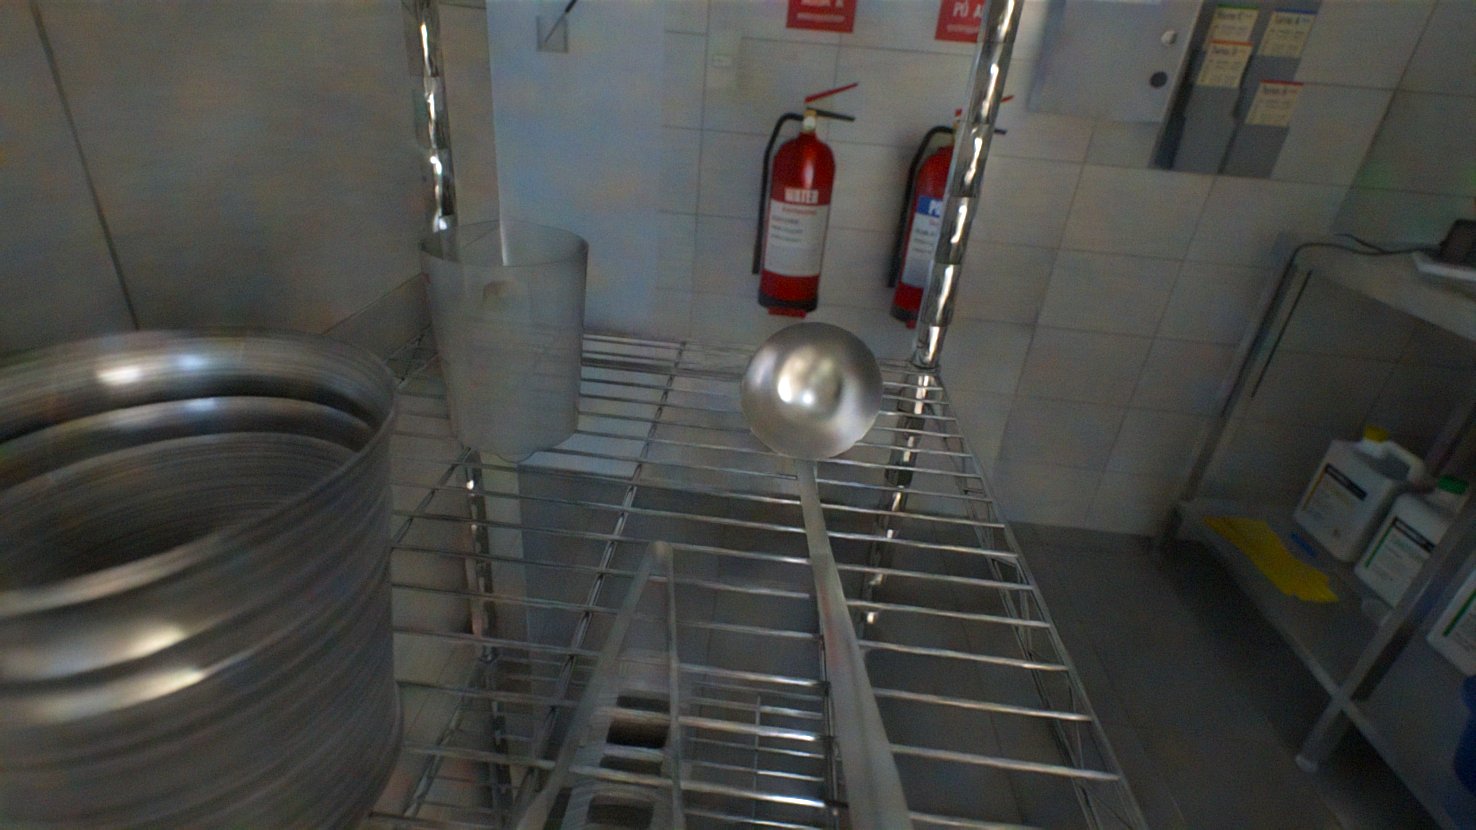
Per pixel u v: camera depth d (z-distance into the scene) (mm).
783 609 1680
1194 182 1624
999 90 480
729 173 1715
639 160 1722
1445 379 1771
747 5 1552
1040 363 1855
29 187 270
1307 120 1547
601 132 1701
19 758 145
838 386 443
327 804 204
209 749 164
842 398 443
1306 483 1935
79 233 292
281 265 416
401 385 542
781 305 1673
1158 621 1736
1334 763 1406
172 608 141
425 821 222
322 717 188
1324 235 1568
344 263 478
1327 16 1460
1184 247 1690
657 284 1859
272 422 239
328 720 191
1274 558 1649
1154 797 1312
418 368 568
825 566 331
